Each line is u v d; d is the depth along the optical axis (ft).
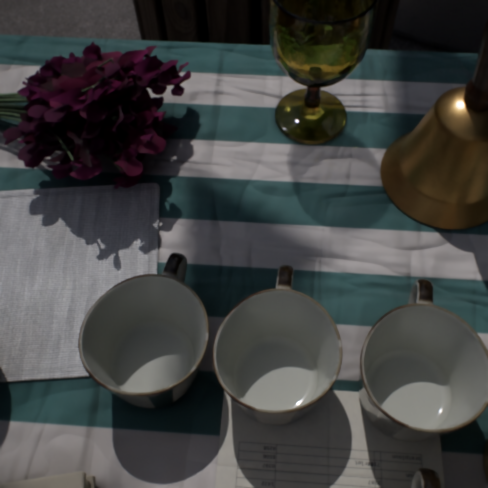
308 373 1.408
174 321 1.445
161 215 1.679
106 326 1.355
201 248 1.620
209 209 1.688
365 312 1.514
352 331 1.487
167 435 1.356
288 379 1.401
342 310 1.518
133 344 1.441
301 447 1.338
